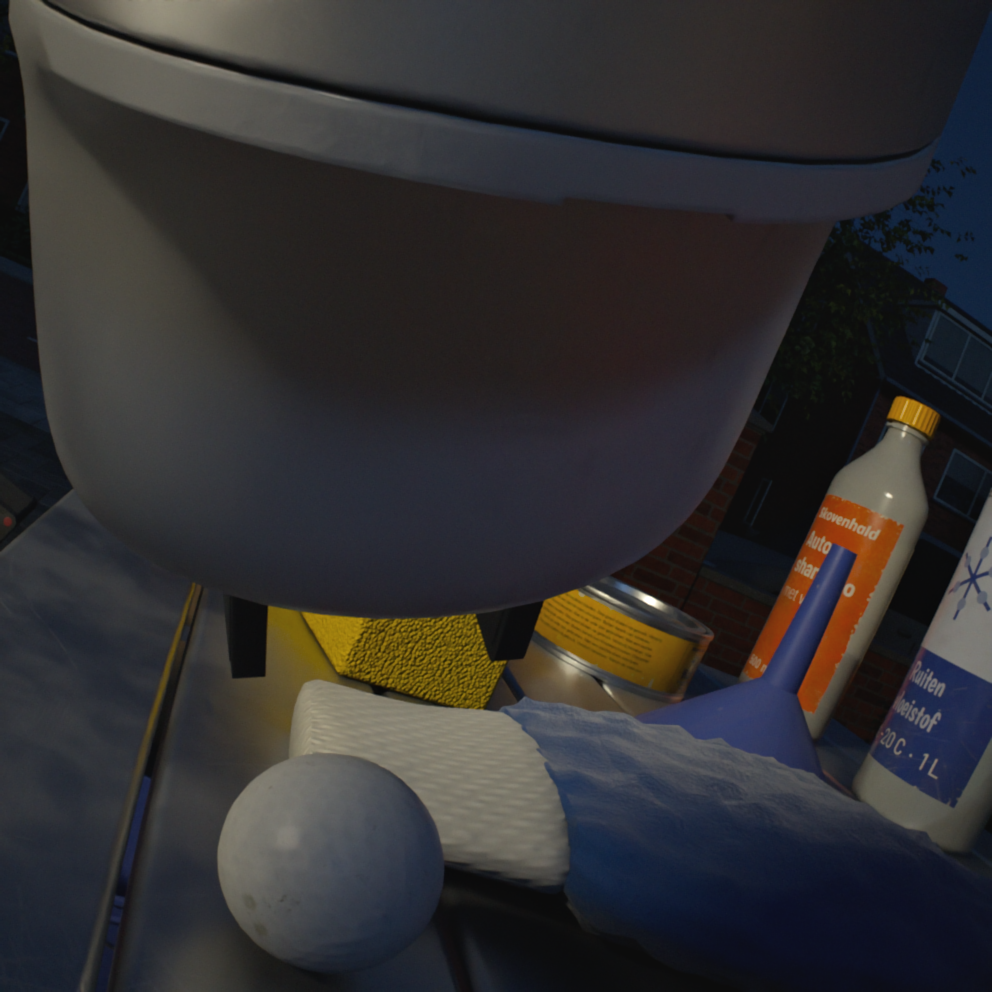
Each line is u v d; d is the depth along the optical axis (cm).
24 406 413.8
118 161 6.0
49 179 6.6
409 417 7.3
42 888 15.5
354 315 6.6
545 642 57.1
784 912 21.3
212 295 6.6
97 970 14.4
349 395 7.1
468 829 22.6
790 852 23.4
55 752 20.4
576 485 8.3
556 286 6.7
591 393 7.6
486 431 7.5
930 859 26.0
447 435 7.5
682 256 6.9
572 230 6.4
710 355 8.0
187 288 6.6
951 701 48.3
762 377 9.3
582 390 7.5
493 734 27.8
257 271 6.4
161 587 35.8
